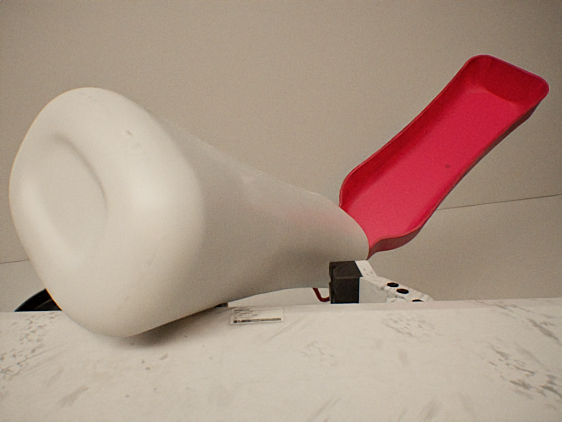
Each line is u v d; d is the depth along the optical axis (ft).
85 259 0.188
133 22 1.223
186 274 0.189
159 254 0.176
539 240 1.603
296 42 1.312
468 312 0.252
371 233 0.809
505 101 0.890
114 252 0.177
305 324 0.247
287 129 1.514
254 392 0.188
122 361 0.217
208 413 0.176
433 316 0.249
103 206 0.193
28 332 0.251
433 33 1.339
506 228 1.692
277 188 0.348
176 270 0.183
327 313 0.259
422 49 1.371
